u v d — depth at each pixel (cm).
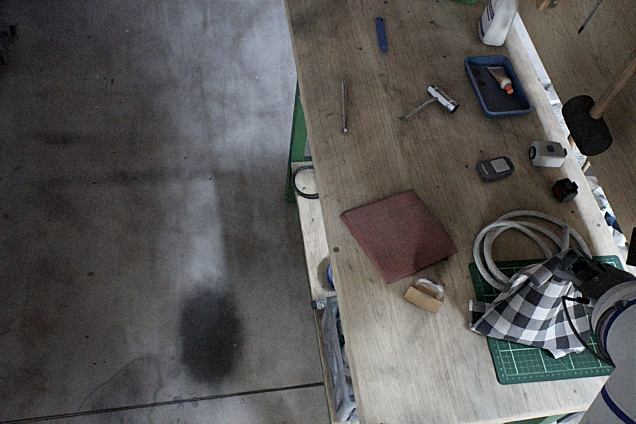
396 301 103.4
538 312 95.6
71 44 248.3
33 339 181.9
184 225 209.2
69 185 212.2
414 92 130.9
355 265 106.2
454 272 107.9
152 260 200.6
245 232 210.7
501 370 98.8
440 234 110.9
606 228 117.4
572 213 118.3
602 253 114.1
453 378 97.3
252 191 220.3
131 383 178.5
